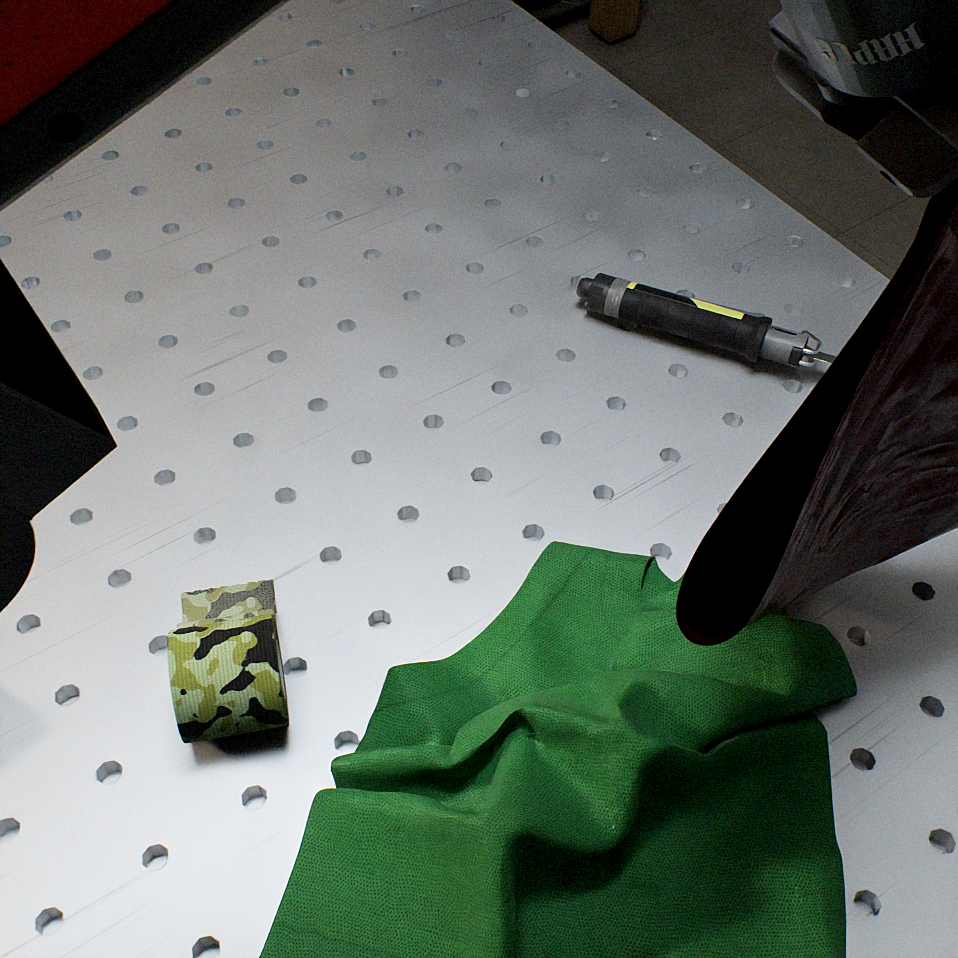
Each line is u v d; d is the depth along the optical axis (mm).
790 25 363
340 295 793
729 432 724
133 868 543
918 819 568
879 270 1962
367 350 761
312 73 961
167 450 703
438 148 901
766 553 660
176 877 541
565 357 773
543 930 527
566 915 532
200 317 776
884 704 607
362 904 533
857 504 536
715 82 2306
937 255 422
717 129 2206
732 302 799
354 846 545
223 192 860
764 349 741
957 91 331
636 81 2302
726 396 743
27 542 244
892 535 576
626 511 683
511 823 507
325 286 799
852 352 495
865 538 568
